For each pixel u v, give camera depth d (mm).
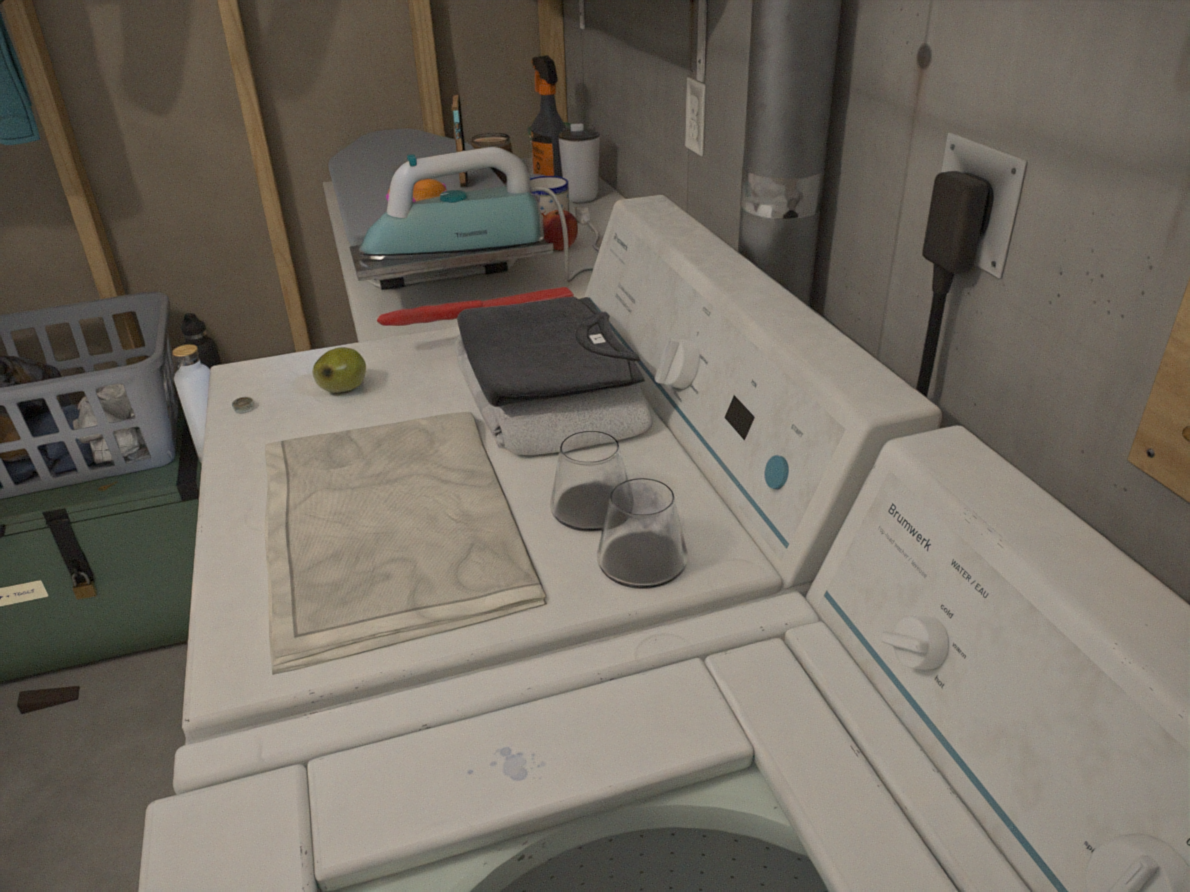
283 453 1032
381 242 1367
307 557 896
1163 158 686
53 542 1844
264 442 1096
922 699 698
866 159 1061
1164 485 724
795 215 1111
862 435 798
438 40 2107
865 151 1060
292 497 983
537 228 1389
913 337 1042
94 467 1924
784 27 997
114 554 1901
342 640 799
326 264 2298
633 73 1728
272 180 2069
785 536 878
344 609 832
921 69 936
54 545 1848
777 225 1120
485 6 2100
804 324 962
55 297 2133
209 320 2277
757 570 873
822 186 1117
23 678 2010
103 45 1903
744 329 985
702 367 1055
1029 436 889
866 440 799
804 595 881
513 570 872
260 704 749
